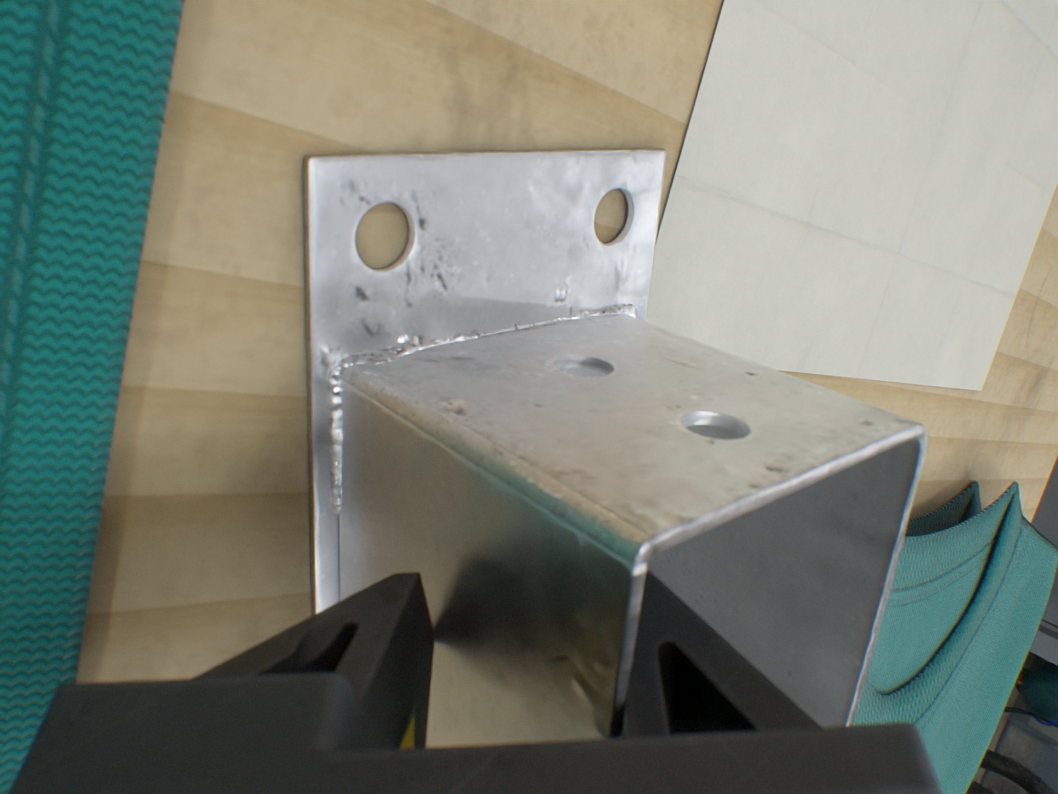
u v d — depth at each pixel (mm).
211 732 87
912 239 285
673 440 133
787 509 175
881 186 260
